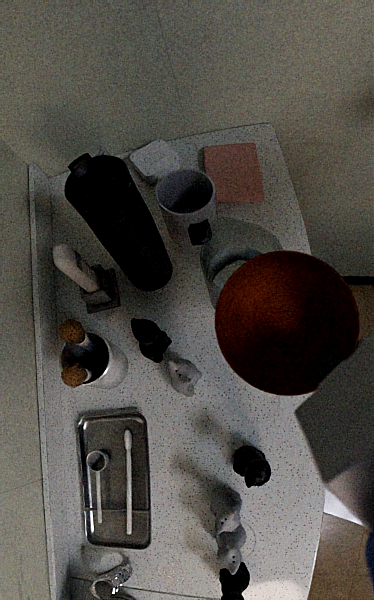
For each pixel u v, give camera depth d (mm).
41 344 490
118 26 177
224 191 345
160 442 481
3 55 215
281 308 226
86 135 375
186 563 485
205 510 460
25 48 207
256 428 407
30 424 496
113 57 221
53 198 494
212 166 341
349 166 319
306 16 118
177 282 426
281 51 167
